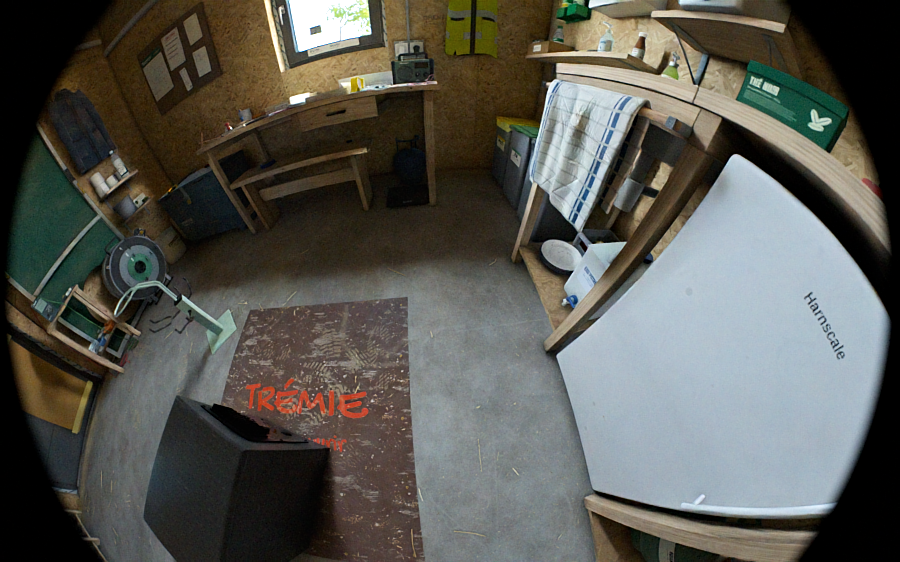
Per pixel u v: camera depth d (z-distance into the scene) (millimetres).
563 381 695
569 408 632
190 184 859
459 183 1594
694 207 460
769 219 92
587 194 383
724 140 131
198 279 999
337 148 1056
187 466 181
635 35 375
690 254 227
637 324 357
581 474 487
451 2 681
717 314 183
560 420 610
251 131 1045
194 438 223
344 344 784
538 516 420
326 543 343
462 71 1109
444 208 1359
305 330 813
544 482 488
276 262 1075
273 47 692
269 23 548
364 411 634
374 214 1329
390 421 619
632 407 349
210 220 1144
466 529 410
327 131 1317
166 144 802
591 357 515
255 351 732
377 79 1027
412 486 493
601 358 473
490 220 1280
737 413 125
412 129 1441
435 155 1648
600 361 476
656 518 192
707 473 137
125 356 543
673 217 260
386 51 936
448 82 1171
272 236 1239
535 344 792
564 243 924
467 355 770
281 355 735
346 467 513
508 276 1004
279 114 720
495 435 595
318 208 1423
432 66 900
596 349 494
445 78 1145
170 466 163
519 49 970
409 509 447
